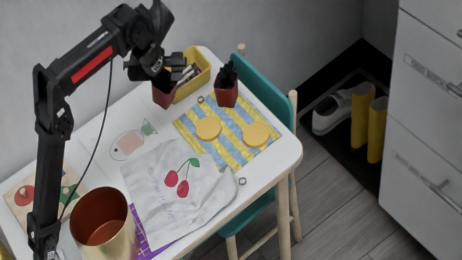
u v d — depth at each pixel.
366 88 2.168
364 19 2.385
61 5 1.686
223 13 2.004
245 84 1.891
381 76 2.438
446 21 1.452
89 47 1.389
